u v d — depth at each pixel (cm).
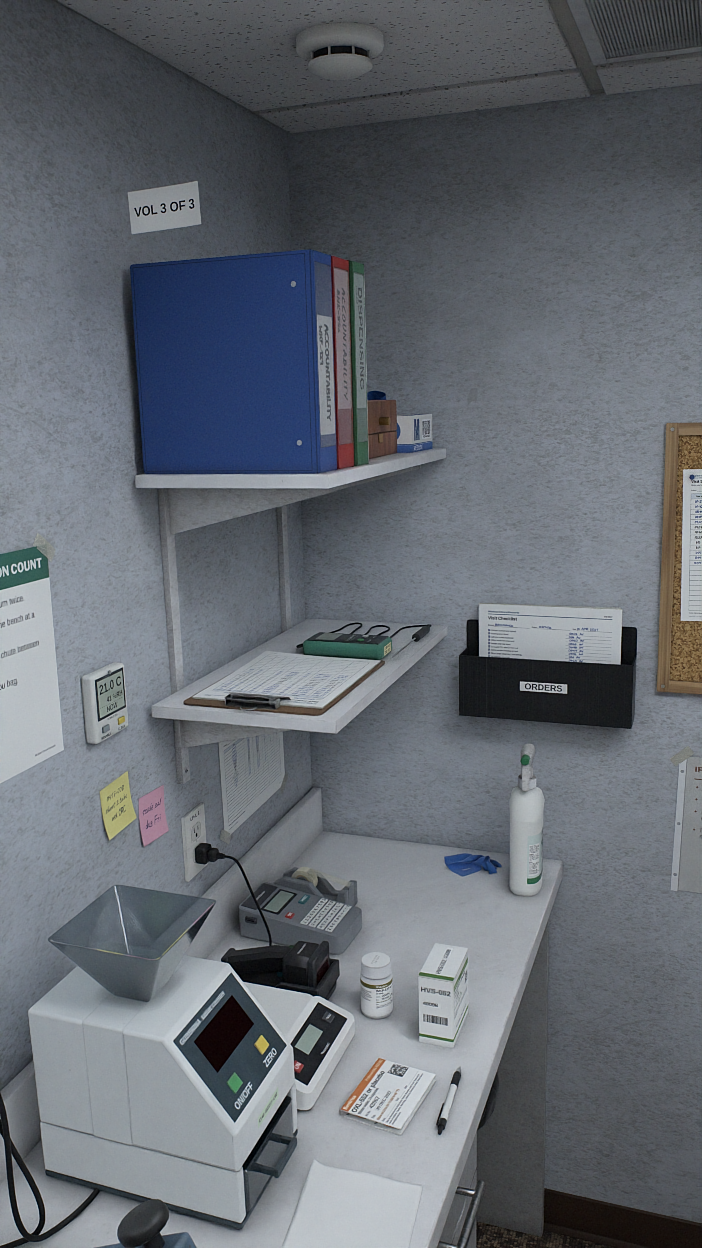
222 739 164.8
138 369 147.6
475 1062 145.8
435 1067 145.0
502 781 210.1
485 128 184.9
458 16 136.8
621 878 205.7
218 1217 117.7
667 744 196.9
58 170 131.3
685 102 172.9
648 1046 211.2
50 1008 121.2
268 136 189.7
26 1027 133.2
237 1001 127.0
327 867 208.2
